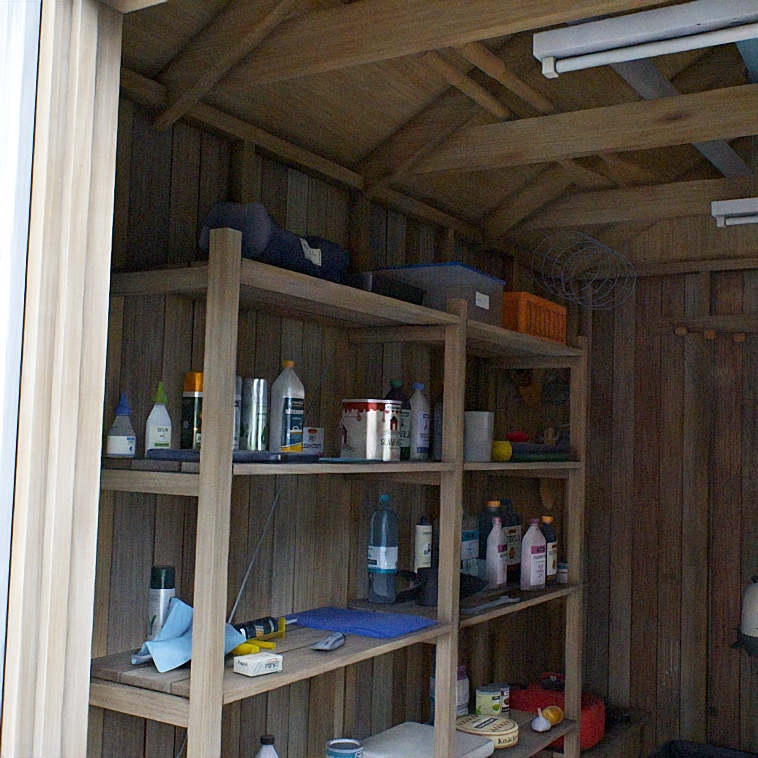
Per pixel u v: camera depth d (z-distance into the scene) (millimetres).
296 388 2571
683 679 4208
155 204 2358
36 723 1045
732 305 4214
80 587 1103
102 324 1133
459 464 2694
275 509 2744
